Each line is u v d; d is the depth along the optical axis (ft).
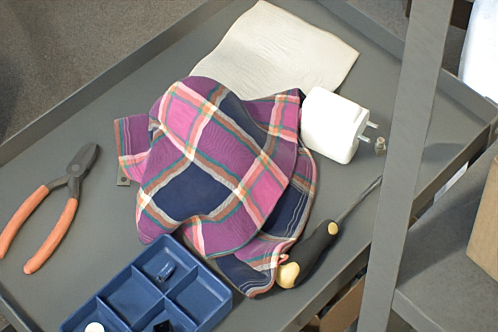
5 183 3.612
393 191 2.660
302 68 4.020
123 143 3.697
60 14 8.084
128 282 3.332
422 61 2.306
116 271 3.375
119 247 3.439
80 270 3.374
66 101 3.759
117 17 8.071
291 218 3.506
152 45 3.999
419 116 2.416
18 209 3.492
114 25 8.008
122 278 3.300
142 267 3.367
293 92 3.790
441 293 2.904
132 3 8.186
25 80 7.587
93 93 3.863
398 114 2.476
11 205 3.547
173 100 3.461
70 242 3.448
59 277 3.353
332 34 4.127
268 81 3.962
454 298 2.894
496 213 2.778
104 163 3.683
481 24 6.205
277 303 3.306
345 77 4.001
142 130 3.747
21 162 3.678
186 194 3.356
